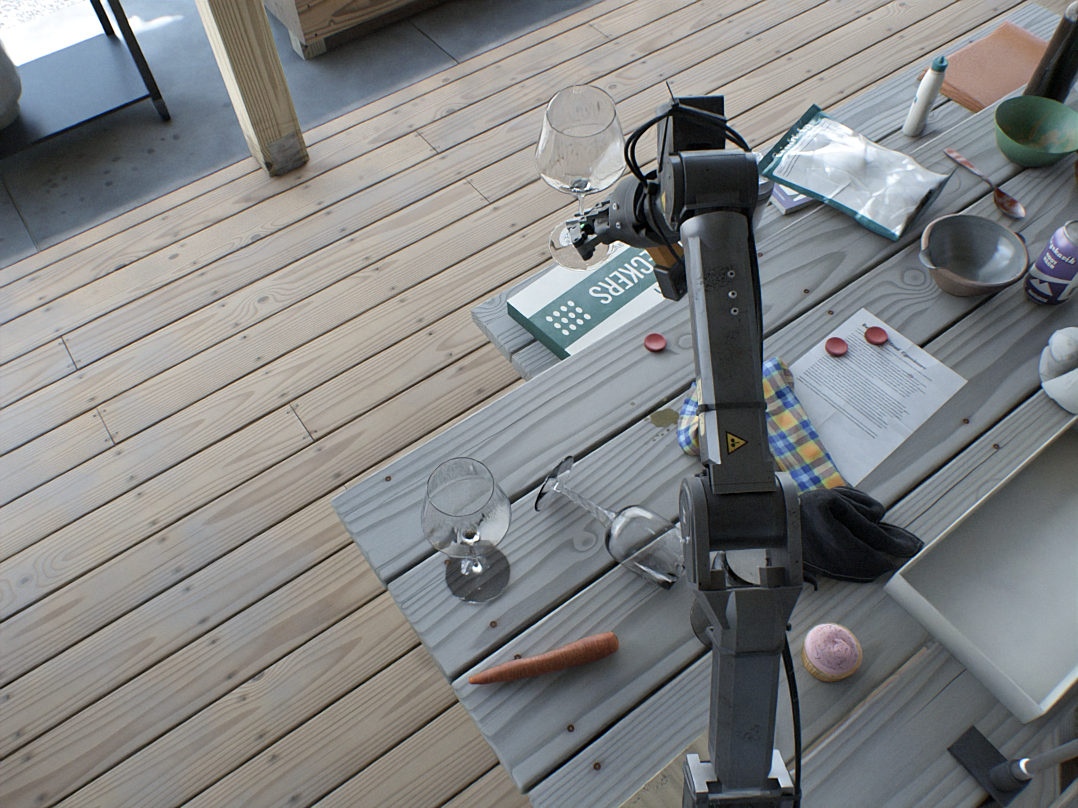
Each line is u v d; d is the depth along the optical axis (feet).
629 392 3.741
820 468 3.452
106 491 6.389
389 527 3.406
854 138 4.372
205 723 5.384
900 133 6.224
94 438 6.671
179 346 7.175
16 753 5.311
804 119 4.535
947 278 3.794
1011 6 9.658
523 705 2.989
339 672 5.544
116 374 7.028
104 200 8.273
